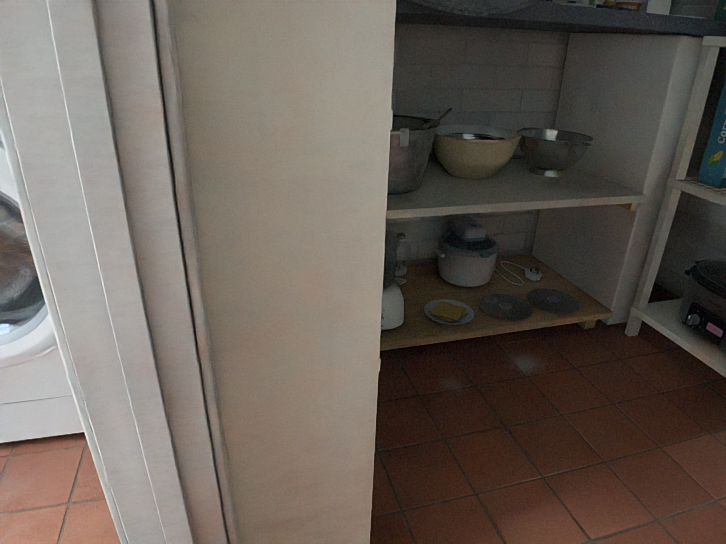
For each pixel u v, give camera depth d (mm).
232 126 482
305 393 646
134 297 448
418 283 1661
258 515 721
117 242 423
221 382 605
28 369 948
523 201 1252
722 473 996
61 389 985
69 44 352
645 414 1168
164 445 527
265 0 443
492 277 1715
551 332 1505
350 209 553
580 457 1043
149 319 474
